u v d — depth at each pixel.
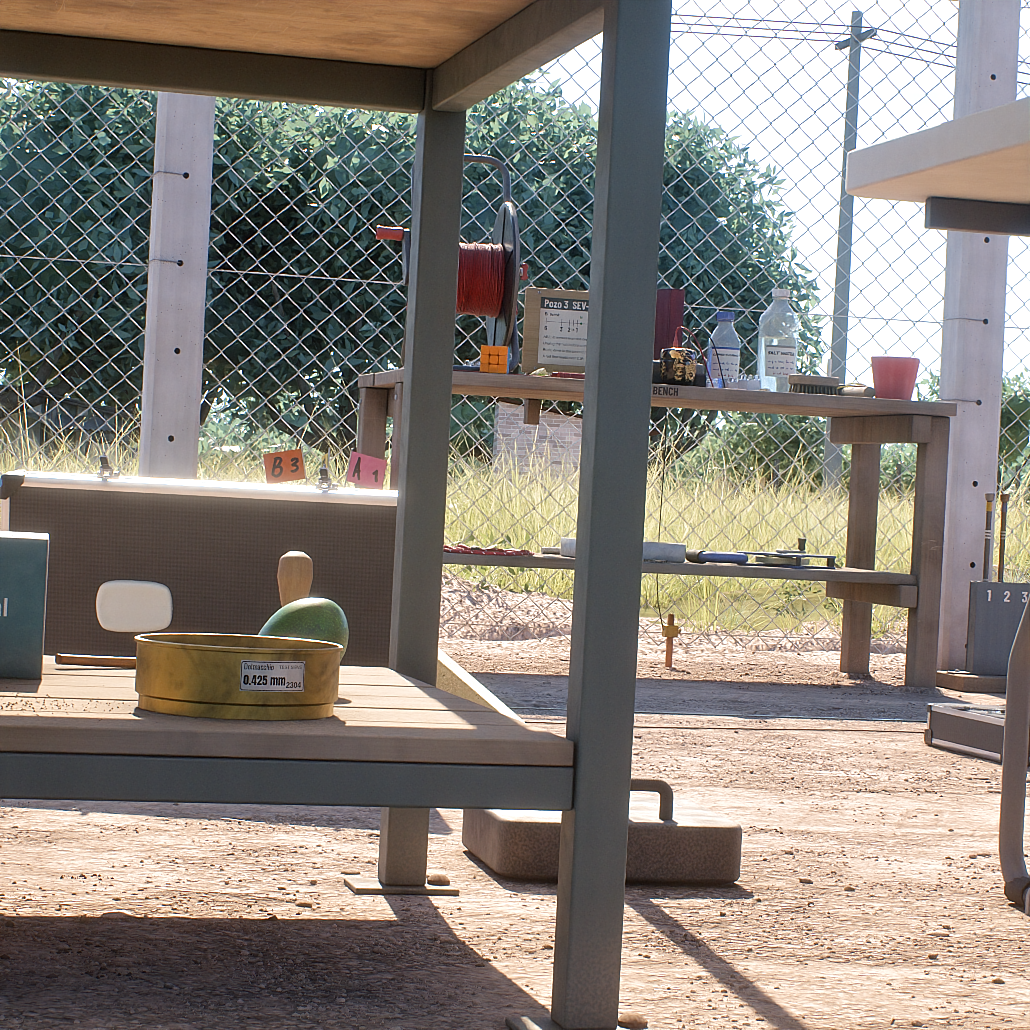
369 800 1.806
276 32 2.304
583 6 1.942
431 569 2.463
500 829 2.576
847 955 2.248
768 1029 1.913
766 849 2.911
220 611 3.348
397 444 5.291
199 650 1.865
